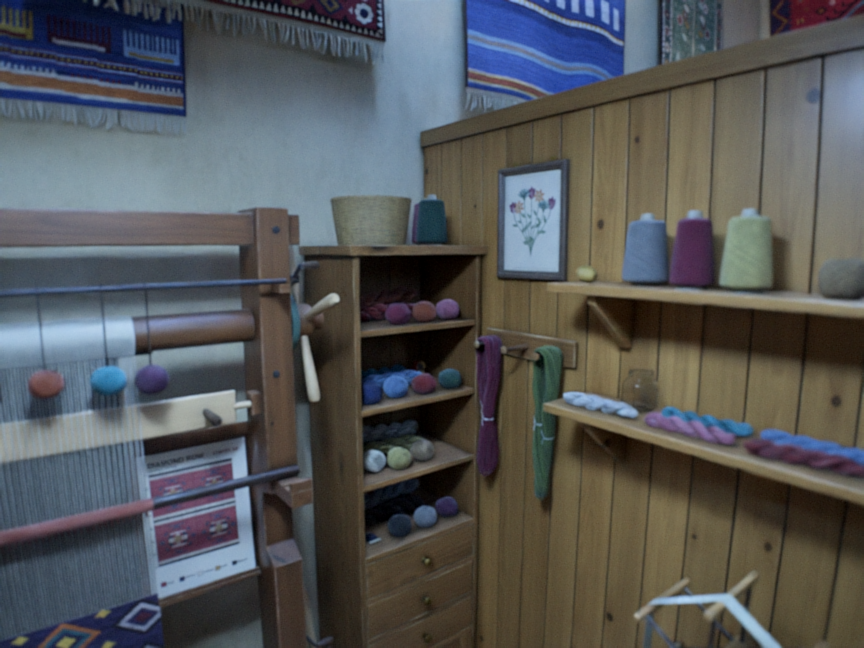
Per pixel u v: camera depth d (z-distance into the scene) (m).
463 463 2.027
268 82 1.728
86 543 1.273
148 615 1.377
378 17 1.868
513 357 1.820
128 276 1.548
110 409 1.277
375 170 2.000
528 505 1.819
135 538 1.465
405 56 2.022
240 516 1.625
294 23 1.712
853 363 1.049
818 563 1.122
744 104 1.172
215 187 1.668
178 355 1.656
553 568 1.749
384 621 1.805
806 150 1.083
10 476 1.161
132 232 1.271
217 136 1.654
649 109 1.356
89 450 1.269
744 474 1.242
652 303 1.400
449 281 2.004
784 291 1.144
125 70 1.456
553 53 2.410
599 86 1.449
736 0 3.498
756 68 1.134
